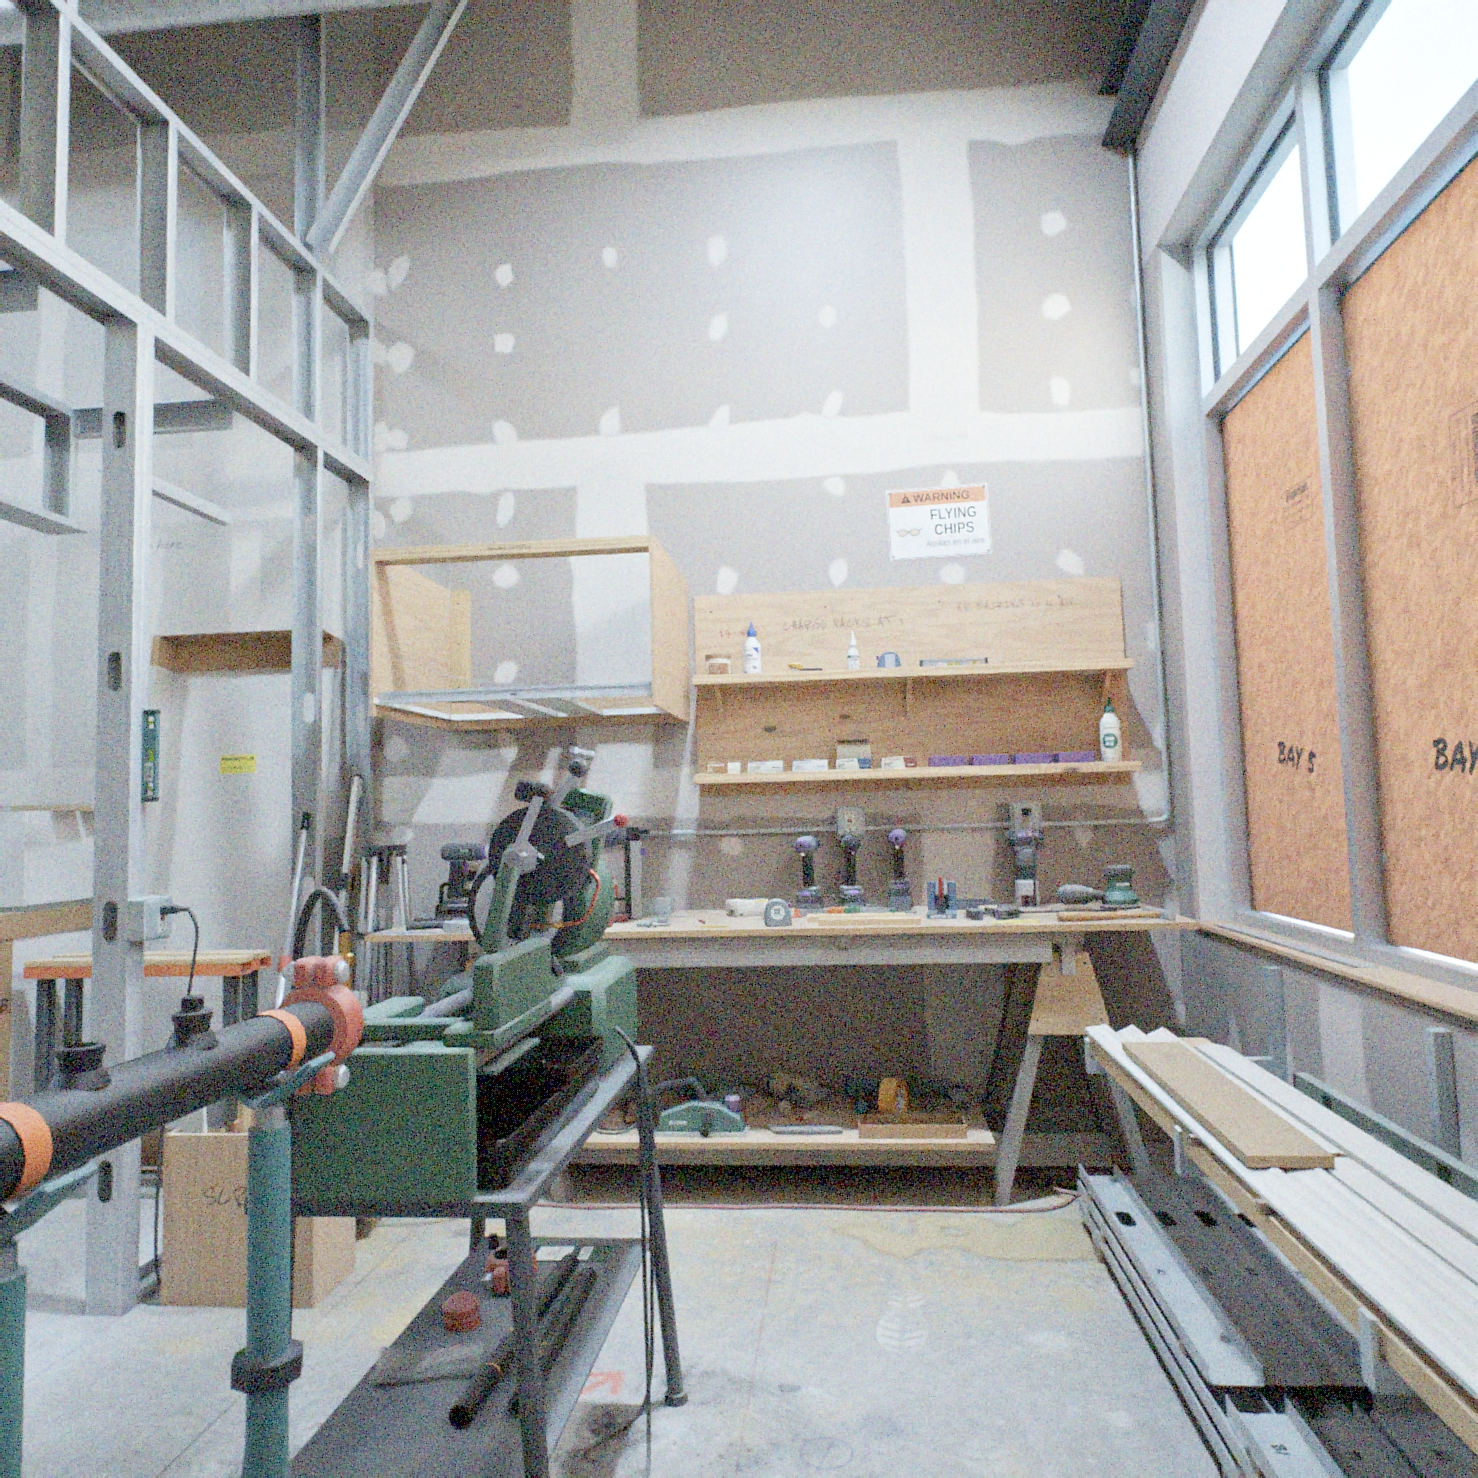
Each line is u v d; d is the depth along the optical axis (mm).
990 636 3773
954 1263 2705
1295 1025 2717
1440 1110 1993
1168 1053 2475
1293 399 2971
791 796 3818
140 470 2712
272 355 4142
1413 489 2364
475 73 4148
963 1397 2090
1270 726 3214
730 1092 3540
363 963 3621
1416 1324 1231
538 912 1588
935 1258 2738
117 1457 1966
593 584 3948
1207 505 3550
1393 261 2416
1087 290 3850
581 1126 1608
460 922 3252
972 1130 3176
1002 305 3876
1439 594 2275
